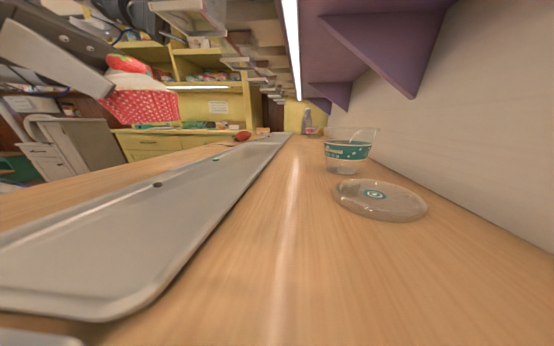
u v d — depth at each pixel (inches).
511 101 5.32
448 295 3.28
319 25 9.40
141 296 2.77
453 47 7.53
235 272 3.73
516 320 2.87
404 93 10.03
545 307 3.08
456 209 6.55
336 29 8.69
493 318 2.90
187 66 48.07
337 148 9.69
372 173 11.06
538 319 2.89
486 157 5.93
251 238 4.82
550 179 4.40
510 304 3.13
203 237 4.24
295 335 2.64
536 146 4.69
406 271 3.80
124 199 6.86
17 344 2.16
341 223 5.57
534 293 3.33
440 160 7.86
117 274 3.53
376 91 15.23
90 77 4.63
